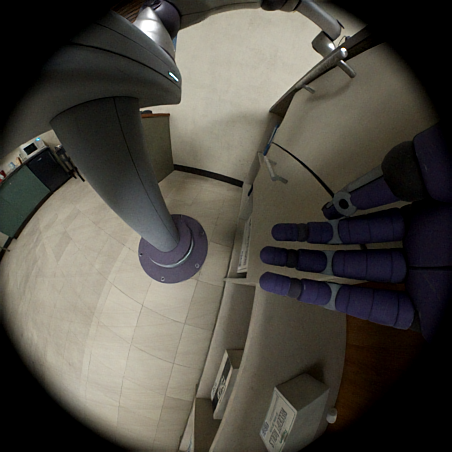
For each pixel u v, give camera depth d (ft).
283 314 0.537
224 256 2.223
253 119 1.812
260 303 0.580
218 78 0.981
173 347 0.892
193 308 1.456
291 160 0.526
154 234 0.991
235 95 1.340
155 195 0.750
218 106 1.655
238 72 0.804
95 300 0.762
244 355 0.346
